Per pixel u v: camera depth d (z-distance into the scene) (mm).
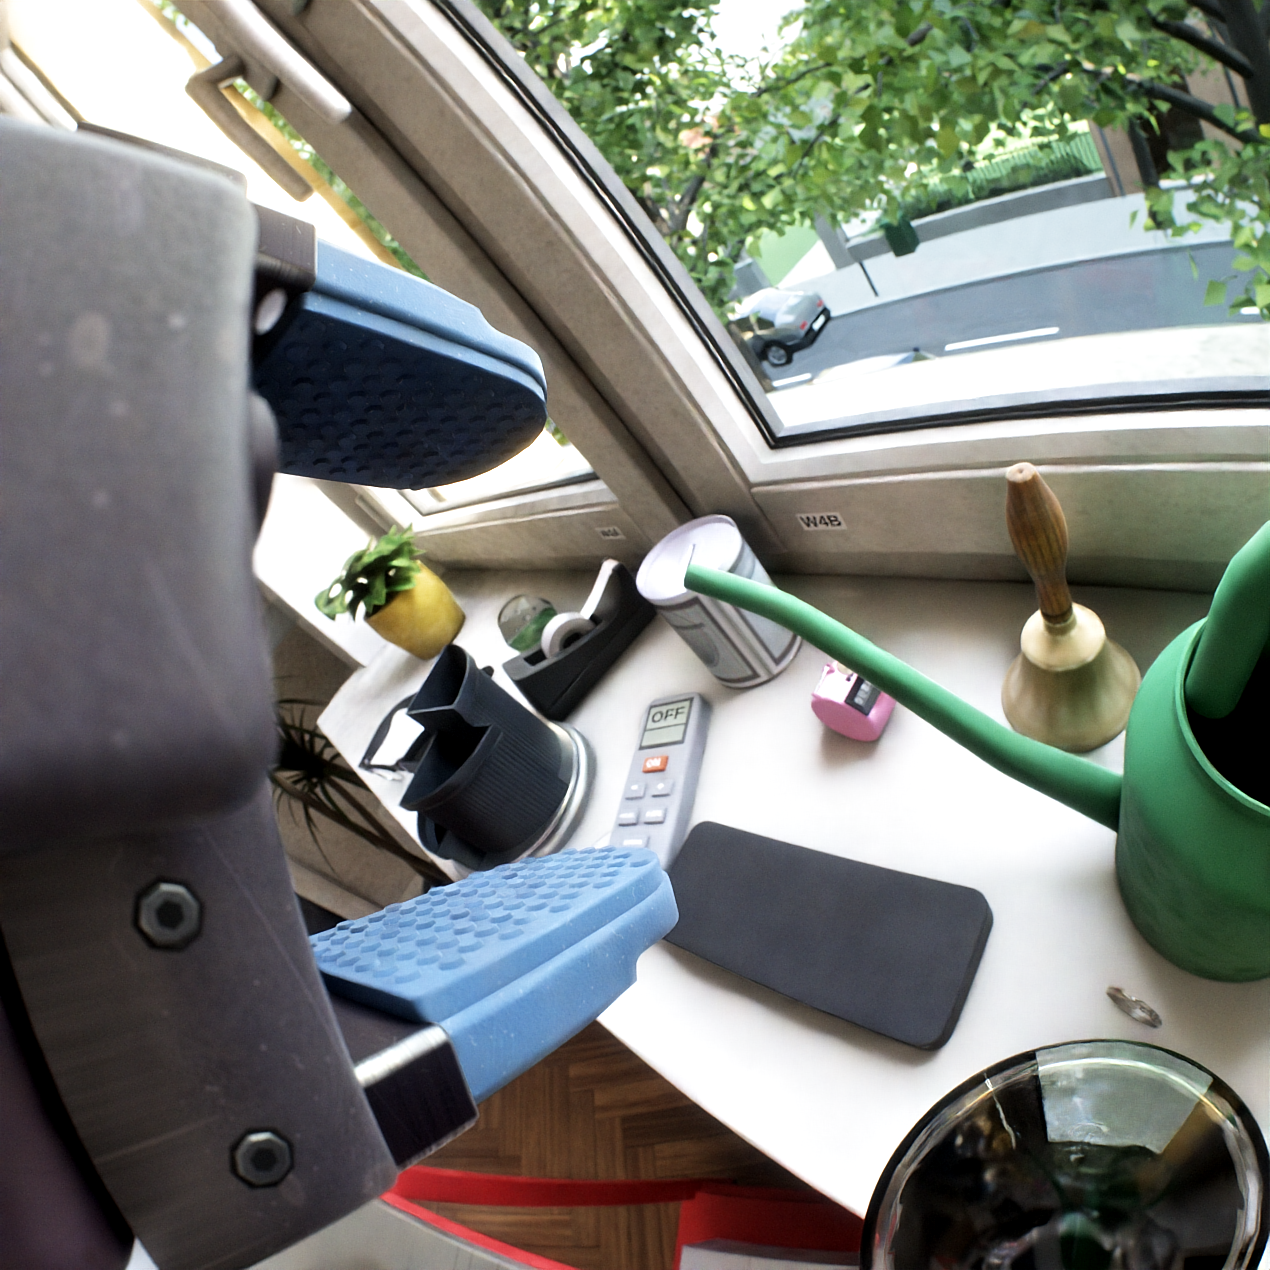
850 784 351
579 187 305
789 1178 769
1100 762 260
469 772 409
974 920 237
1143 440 226
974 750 227
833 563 475
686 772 417
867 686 347
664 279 346
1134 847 171
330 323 61
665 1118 967
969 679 344
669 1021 312
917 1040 215
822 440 387
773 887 313
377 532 1046
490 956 55
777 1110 243
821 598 473
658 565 449
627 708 530
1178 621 271
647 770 433
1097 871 229
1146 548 258
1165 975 178
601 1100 1062
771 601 229
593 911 67
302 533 962
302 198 316
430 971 53
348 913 1557
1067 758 216
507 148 280
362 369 70
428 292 73
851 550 414
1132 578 301
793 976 271
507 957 56
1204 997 160
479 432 97
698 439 410
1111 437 239
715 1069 276
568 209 307
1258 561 98
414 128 284
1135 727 167
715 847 354
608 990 64
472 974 52
